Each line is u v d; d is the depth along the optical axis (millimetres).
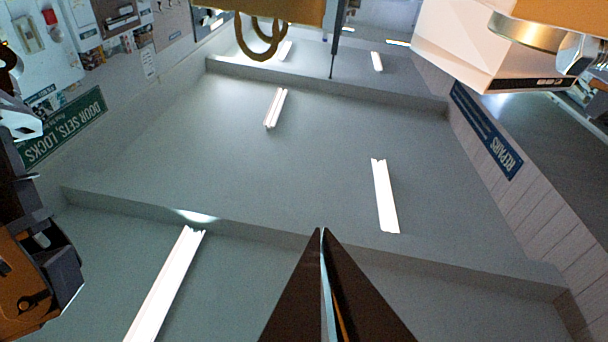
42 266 163
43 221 180
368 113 4455
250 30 7107
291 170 3143
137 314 1753
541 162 2741
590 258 2036
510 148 3026
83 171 2419
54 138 2173
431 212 2928
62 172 2291
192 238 2274
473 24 300
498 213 3055
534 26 171
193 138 3355
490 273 2189
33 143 2003
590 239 2055
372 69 6059
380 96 4753
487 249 2649
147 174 2803
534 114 3650
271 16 473
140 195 2302
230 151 3258
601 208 2310
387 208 2834
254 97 4363
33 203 175
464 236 2735
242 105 4121
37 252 194
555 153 2922
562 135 3281
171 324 1814
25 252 155
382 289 2198
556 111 3846
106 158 2776
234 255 2249
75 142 2359
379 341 53
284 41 6772
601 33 106
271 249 2336
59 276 176
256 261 2234
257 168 3092
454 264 2197
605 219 2207
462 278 2280
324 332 1902
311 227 2284
